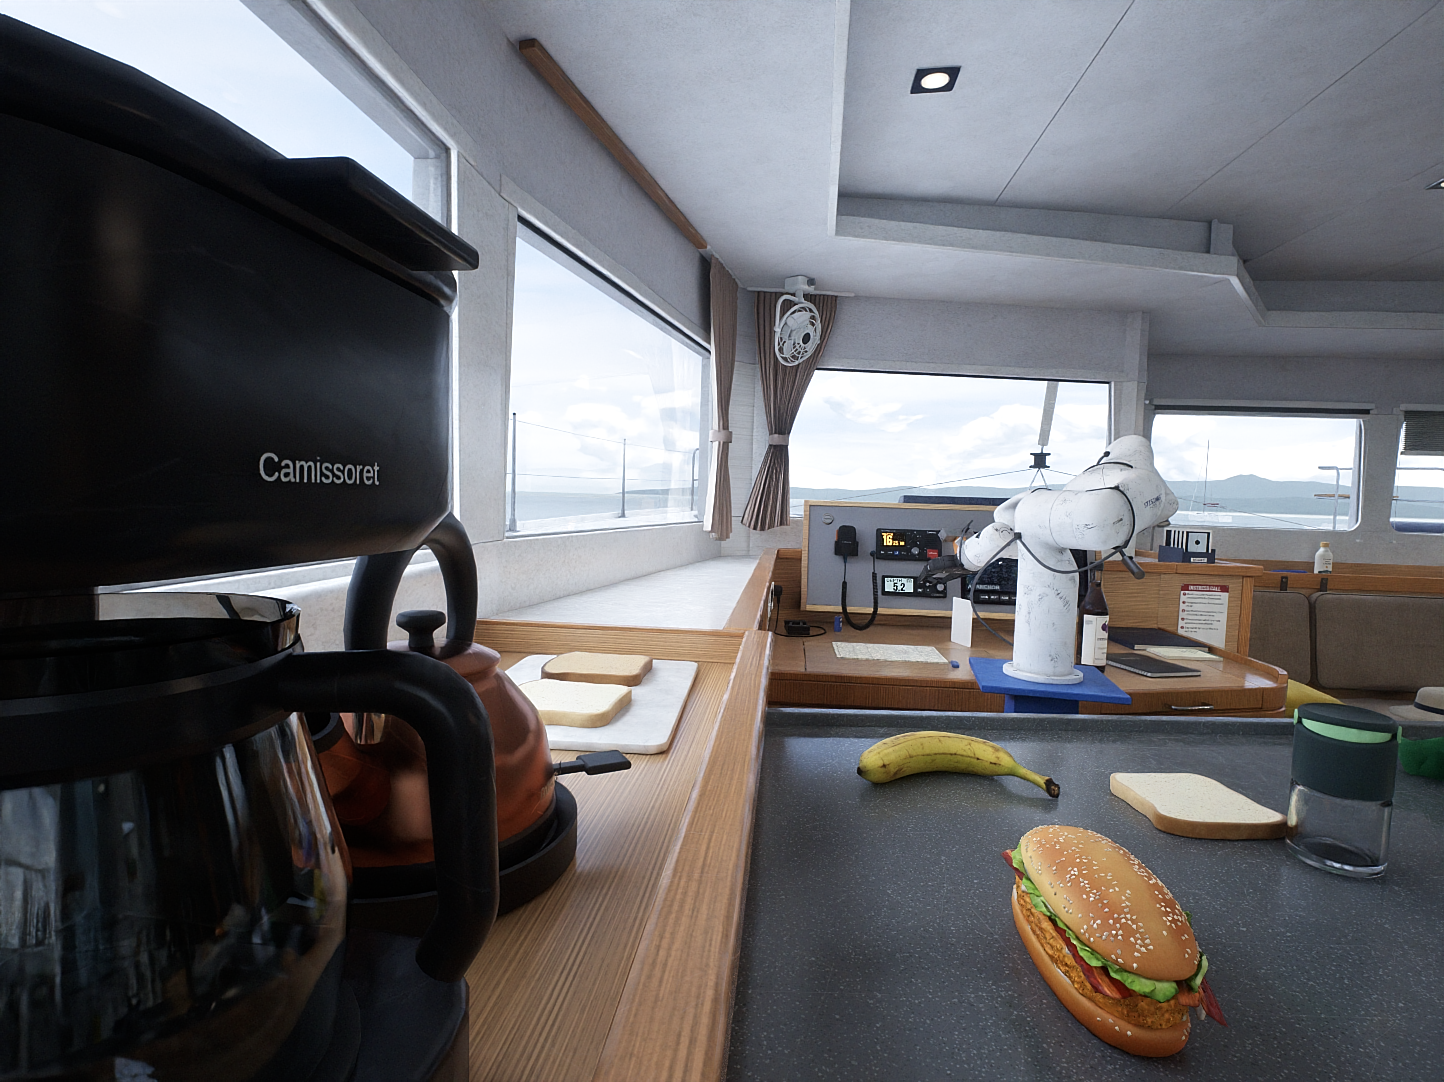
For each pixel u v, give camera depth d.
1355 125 1.547
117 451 0.118
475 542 1.049
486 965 0.317
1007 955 0.415
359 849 0.335
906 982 0.389
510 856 0.369
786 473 2.397
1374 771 0.504
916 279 2.221
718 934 0.276
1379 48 1.281
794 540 2.462
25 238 0.107
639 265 1.621
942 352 2.462
